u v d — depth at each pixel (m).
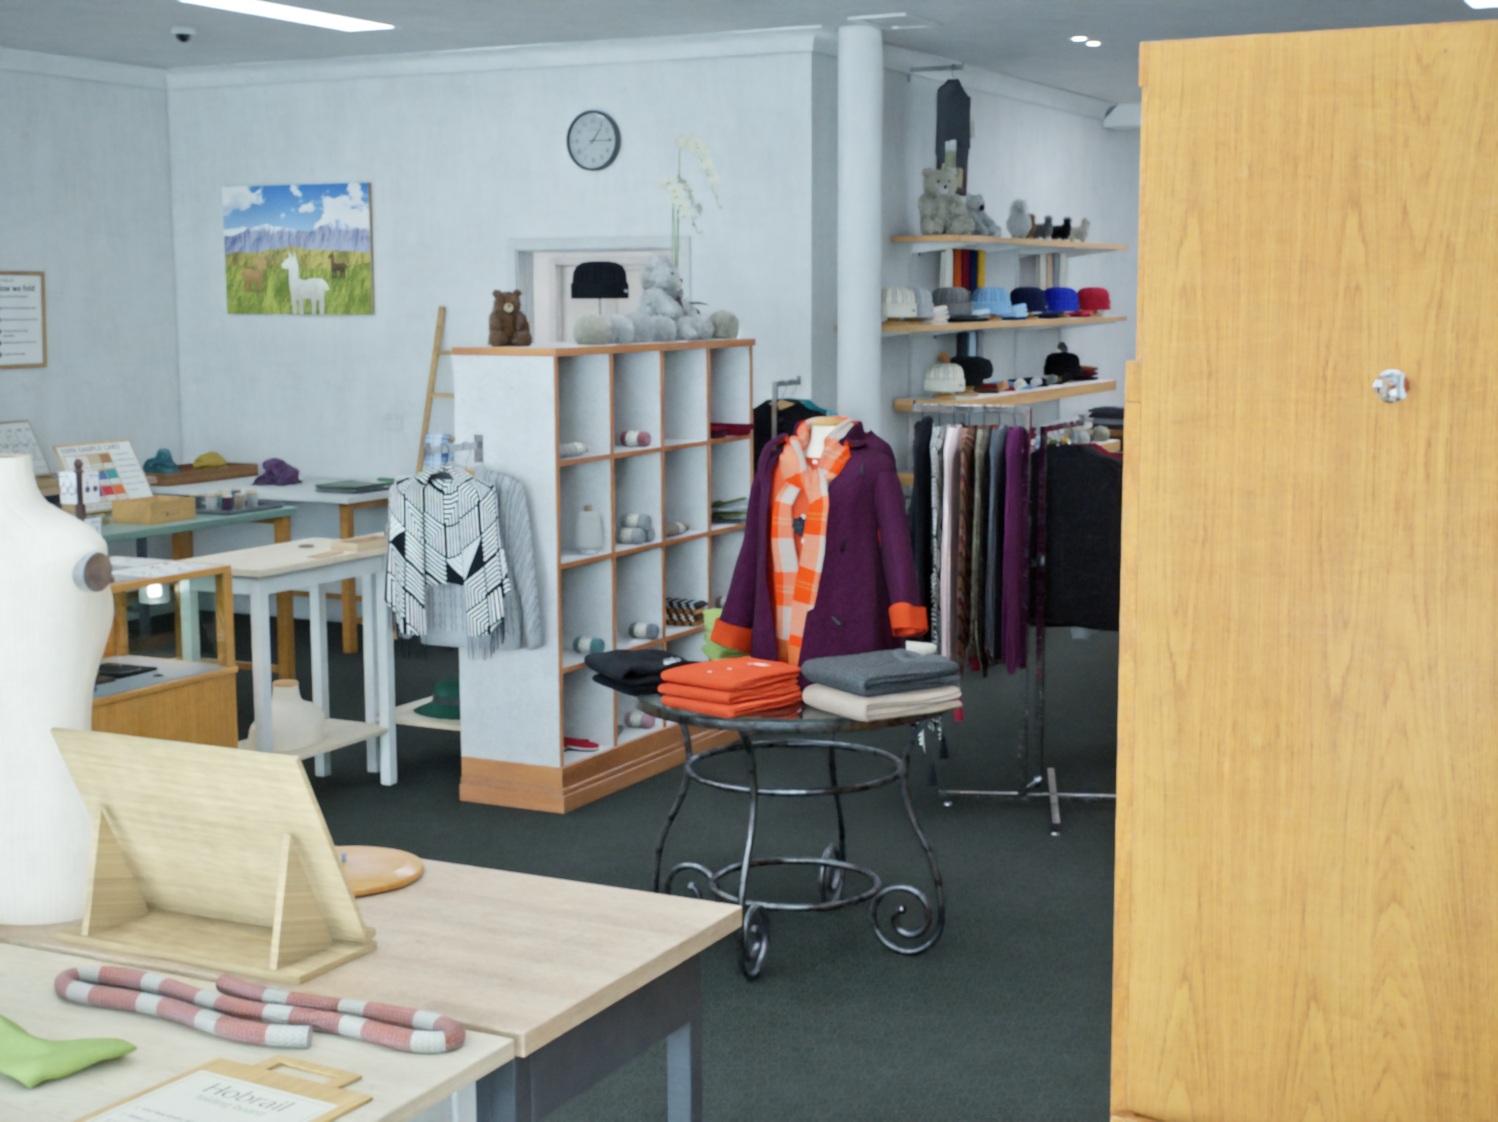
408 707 8.012
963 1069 4.857
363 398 11.219
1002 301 11.243
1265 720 2.370
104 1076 2.450
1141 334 2.381
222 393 11.662
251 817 2.844
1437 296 2.229
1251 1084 2.429
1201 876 2.426
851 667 5.295
